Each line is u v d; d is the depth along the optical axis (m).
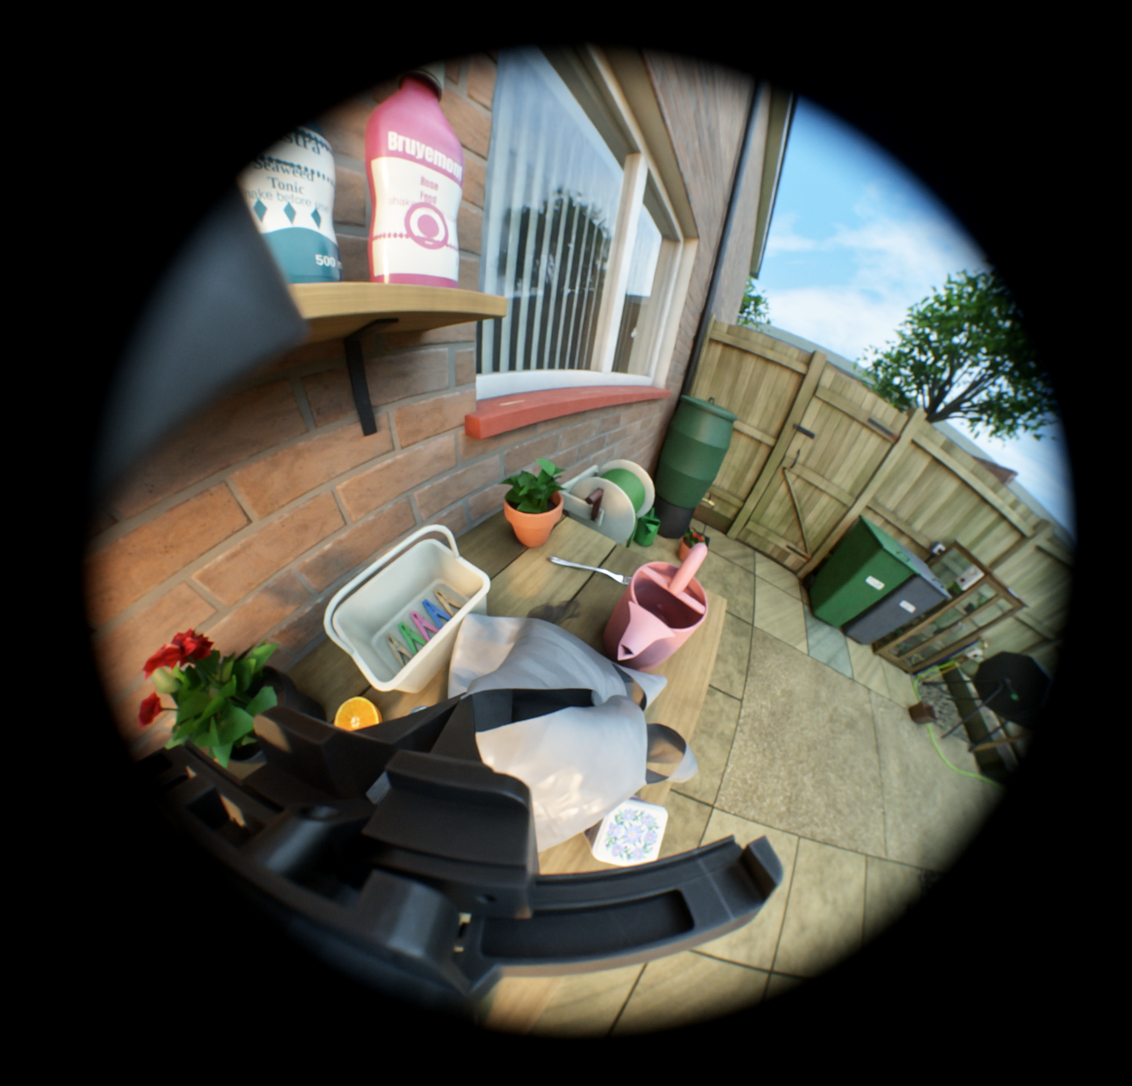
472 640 0.291
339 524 0.256
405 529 0.373
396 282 0.109
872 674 1.073
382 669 0.238
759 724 0.928
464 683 0.260
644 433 1.379
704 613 0.266
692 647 0.377
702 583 1.708
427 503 0.394
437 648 0.261
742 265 2.018
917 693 0.841
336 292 0.063
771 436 1.562
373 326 0.113
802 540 1.742
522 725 0.098
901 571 0.876
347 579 0.295
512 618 0.353
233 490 0.114
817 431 1.259
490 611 0.384
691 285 0.865
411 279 0.115
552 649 0.212
